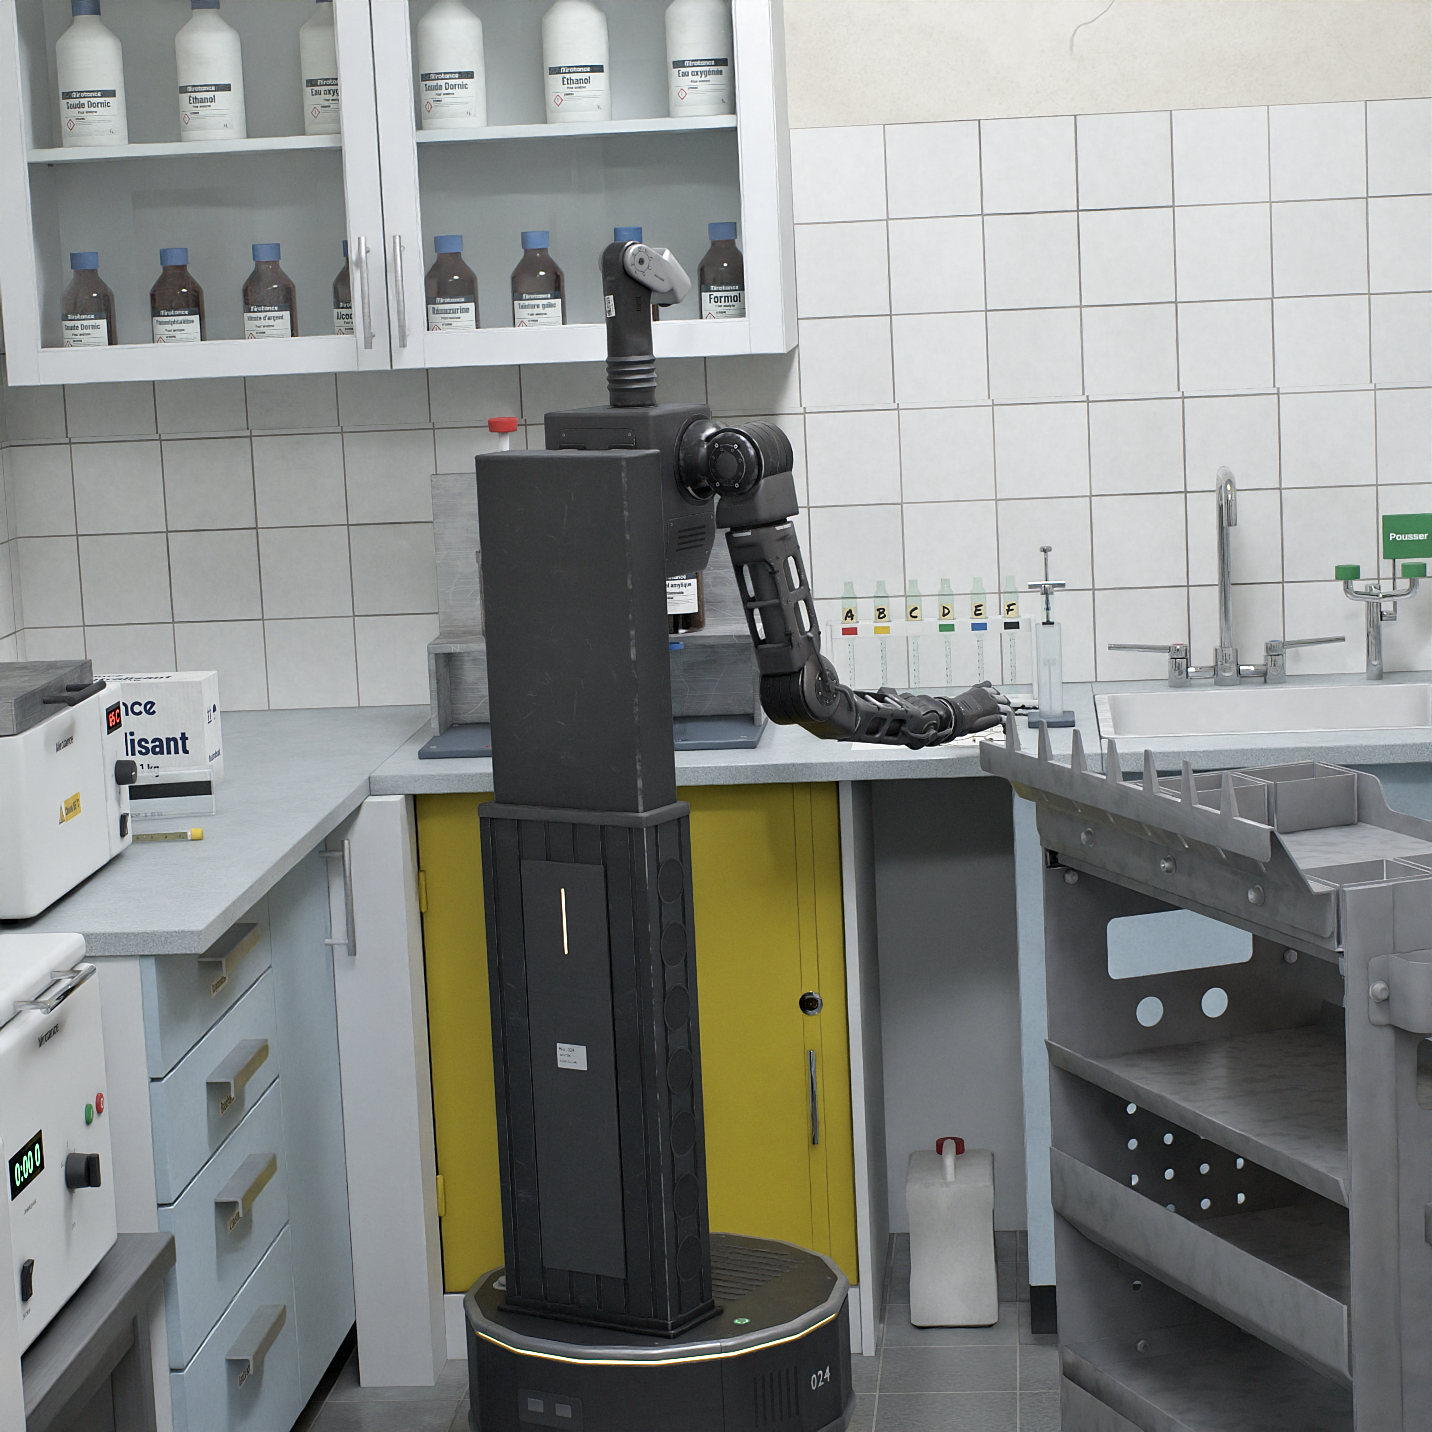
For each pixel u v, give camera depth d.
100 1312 3.713
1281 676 5.464
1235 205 5.448
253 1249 4.434
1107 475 5.523
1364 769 4.922
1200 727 5.415
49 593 5.704
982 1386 4.965
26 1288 3.529
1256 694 5.400
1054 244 5.482
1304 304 5.462
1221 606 5.461
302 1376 4.698
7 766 3.978
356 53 5.215
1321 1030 3.988
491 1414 4.586
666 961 4.444
